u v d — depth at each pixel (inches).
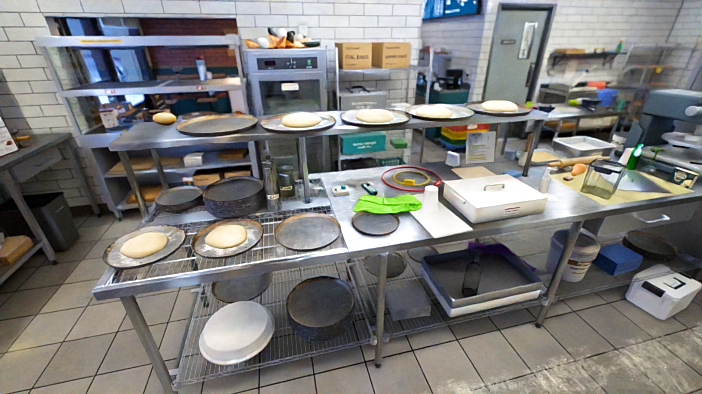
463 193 60.62
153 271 98.85
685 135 79.40
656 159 81.18
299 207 63.26
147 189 134.02
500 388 65.52
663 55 219.00
